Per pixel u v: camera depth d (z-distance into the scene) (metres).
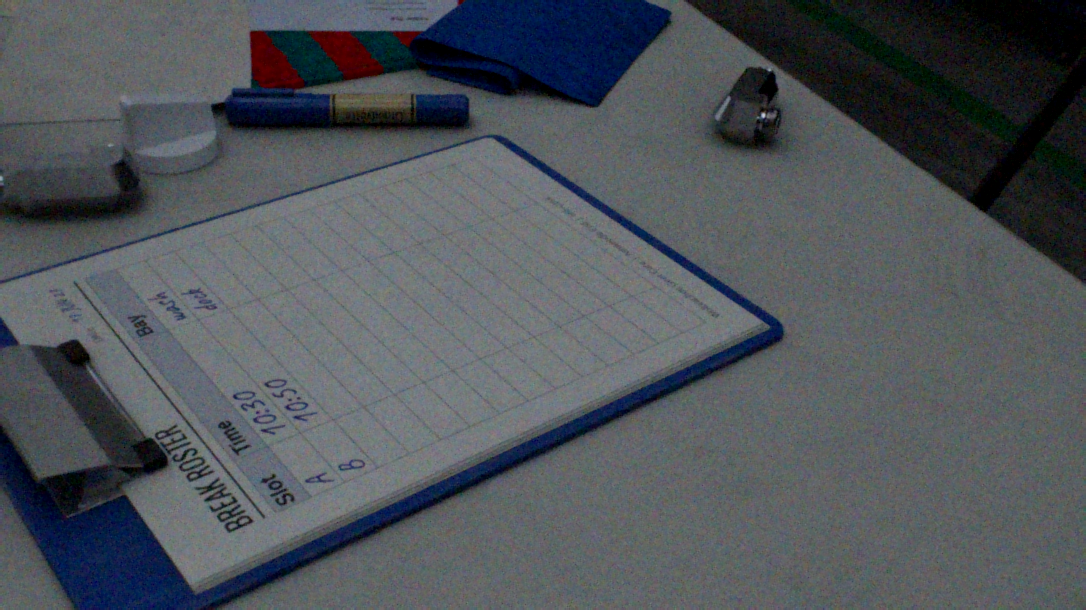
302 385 0.532
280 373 0.538
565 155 0.720
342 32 0.834
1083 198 2.268
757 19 2.877
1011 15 2.976
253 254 0.612
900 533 0.485
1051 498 0.506
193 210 0.651
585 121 0.756
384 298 0.587
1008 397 0.558
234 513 0.469
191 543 0.456
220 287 0.588
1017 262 0.650
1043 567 0.475
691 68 0.826
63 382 0.512
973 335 0.595
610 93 0.789
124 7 0.841
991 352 0.585
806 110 0.783
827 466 0.515
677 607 0.449
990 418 0.545
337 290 0.590
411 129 0.736
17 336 0.550
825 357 0.575
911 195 0.702
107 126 0.721
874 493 0.503
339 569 0.456
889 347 0.584
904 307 0.611
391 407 0.523
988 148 2.410
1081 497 0.507
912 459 0.521
